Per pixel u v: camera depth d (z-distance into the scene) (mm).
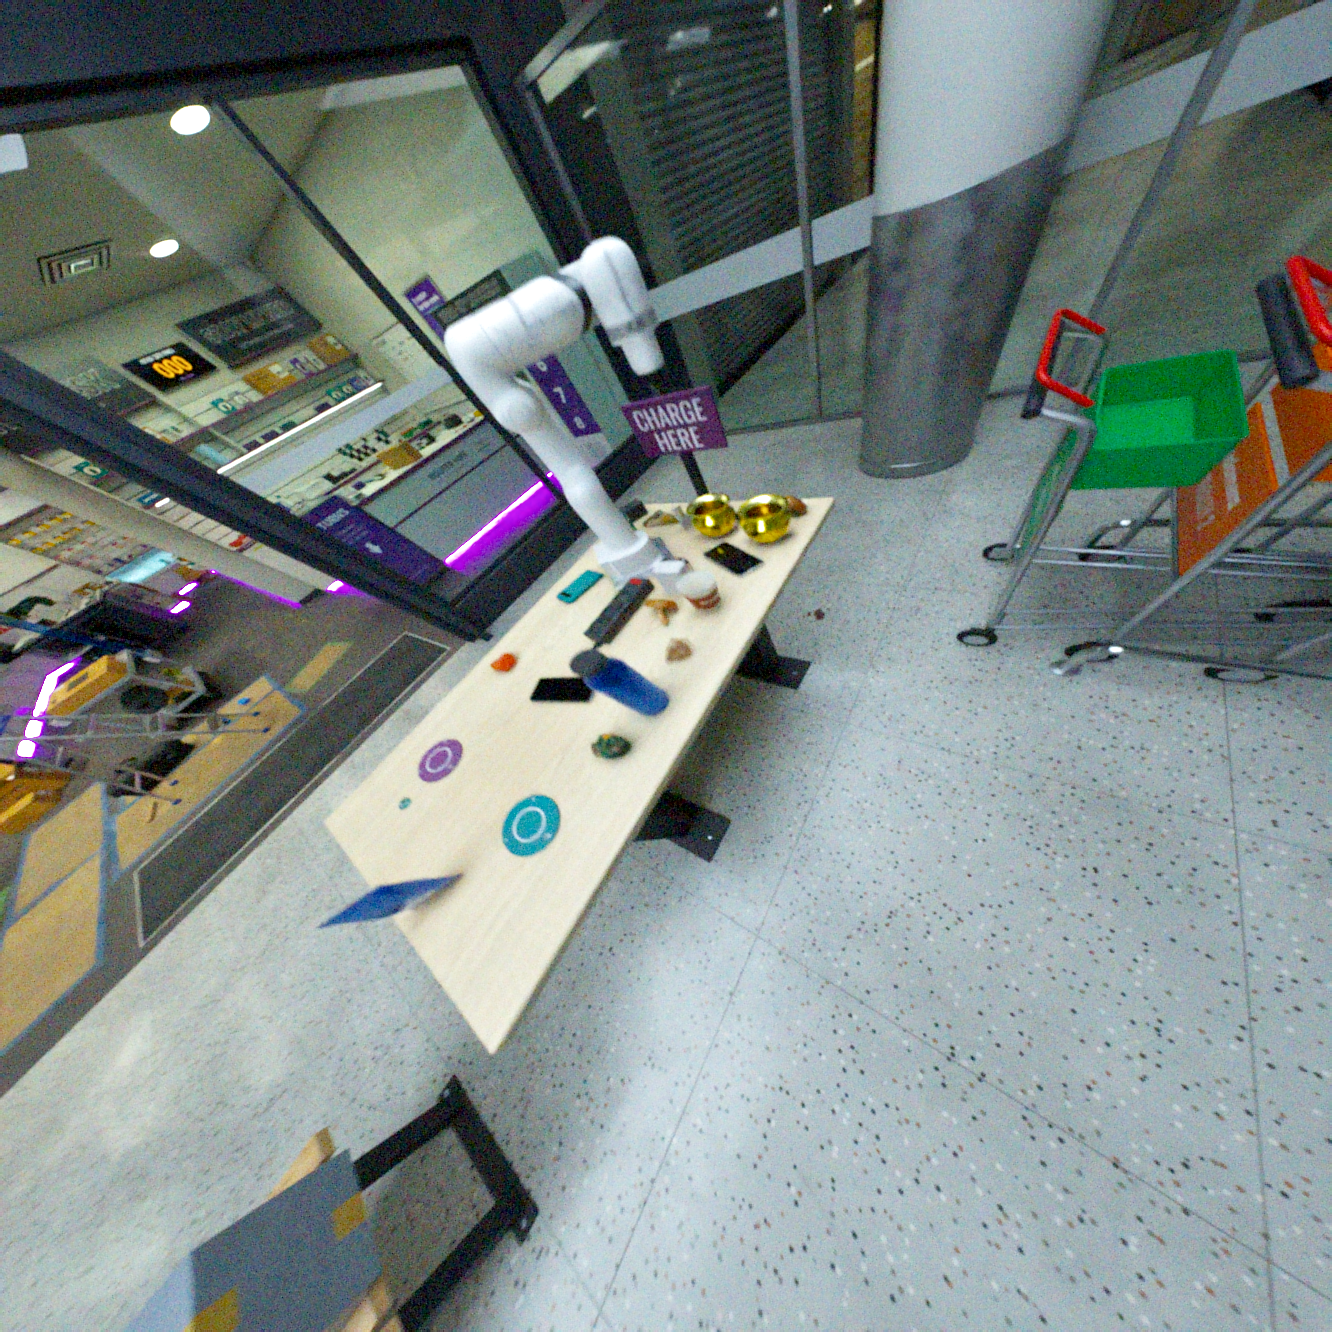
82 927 2106
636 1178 876
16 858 2878
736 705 1583
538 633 904
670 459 3461
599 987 1130
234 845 2109
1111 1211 670
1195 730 1040
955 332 1494
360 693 2690
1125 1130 713
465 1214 931
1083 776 1059
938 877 1028
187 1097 1333
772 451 2891
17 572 6101
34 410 1120
